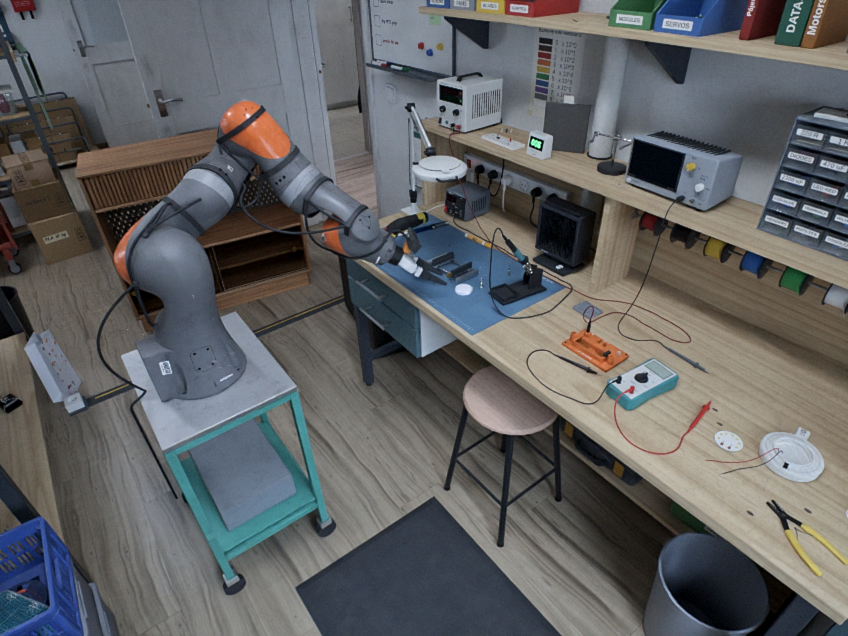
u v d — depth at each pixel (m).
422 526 1.867
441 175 1.542
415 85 2.372
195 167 1.312
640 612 1.603
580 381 1.330
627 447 1.154
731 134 1.367
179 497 1.999
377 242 1.499
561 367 1.375
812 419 1.198
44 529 1.305
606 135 1.499
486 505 1.935
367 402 2.387
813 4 0.979
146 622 1.621
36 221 3.409
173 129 3.066
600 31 1.302
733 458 1.119
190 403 1.391
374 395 2.422
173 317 1.284
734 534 0.977
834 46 1.034
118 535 1.871
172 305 1.259
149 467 2.119
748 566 1.405
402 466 2.091
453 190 2.083
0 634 1.096
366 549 1.803
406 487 2.010
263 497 1.656
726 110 1.355
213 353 1.391
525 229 2.020
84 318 3.001
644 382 1.261
